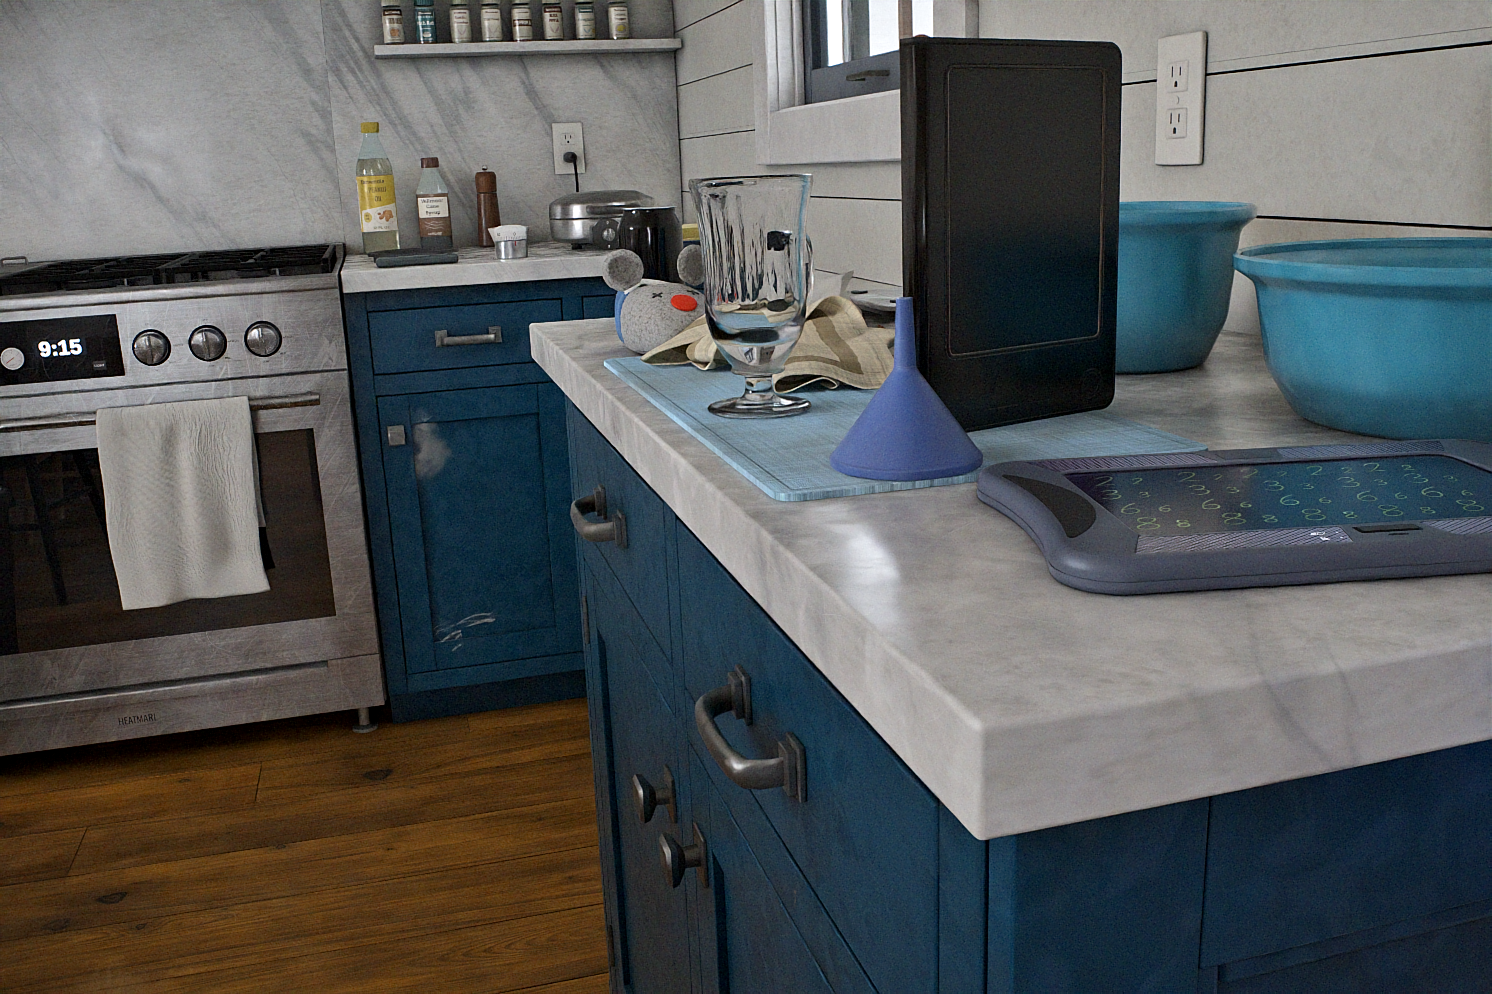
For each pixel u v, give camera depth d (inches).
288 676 96.36
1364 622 17.14
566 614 103.36
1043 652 16.63
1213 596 18.41
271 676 96.02
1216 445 27.67
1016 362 29.59
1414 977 20.09
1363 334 26.53
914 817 20.15
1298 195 40.82
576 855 83.20
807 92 90.29
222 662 95.74
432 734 102.18
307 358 92.71
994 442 28.16
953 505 23.79
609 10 114.50
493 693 106.10
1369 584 18.60
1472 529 19.11
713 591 31.98
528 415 99.29
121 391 89.67
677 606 36.55
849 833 23.43
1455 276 24.65
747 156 99.96
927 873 19.85
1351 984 19.73
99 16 105.53
